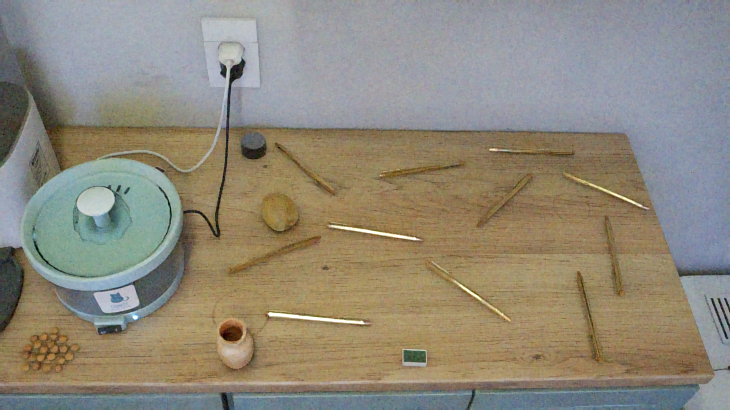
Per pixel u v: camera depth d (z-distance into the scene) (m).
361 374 0.894
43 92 1.078
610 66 1.087
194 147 1.117
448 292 0.978
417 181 1.101
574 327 0.955
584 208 1.088
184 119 1.135
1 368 0.867
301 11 0.988
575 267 1.017
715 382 1.367
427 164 1.124
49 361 0.877
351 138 1.150
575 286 0.997
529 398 0.935
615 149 1.172
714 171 1.289
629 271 1.019
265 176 1.088
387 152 1.135
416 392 0.914
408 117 1.153
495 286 0.989
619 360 0.928
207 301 0.945
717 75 1.109
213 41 1.010
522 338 0.940
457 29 1.023
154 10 0.975
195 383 0.873
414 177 1.106
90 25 0.989
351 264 0.997
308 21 1.001
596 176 1.131
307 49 1.039
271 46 1.032
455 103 1.134
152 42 1.016
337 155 1.125
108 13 0.975
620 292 0.987
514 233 1.049
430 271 0.998
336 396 0.905
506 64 1.076
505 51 1.057
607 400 0.953
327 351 0.911
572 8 1.002
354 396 0.907
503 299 0.976
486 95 1.123
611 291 0.995
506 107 1.145
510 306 0.970
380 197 1.076
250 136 1.108
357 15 0.997
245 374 0.884
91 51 1.023
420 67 1.074
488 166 1.130
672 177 1.297
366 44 1.037
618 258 1.032
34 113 0.949
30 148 0.936
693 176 1.297
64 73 1.052
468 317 0.955
